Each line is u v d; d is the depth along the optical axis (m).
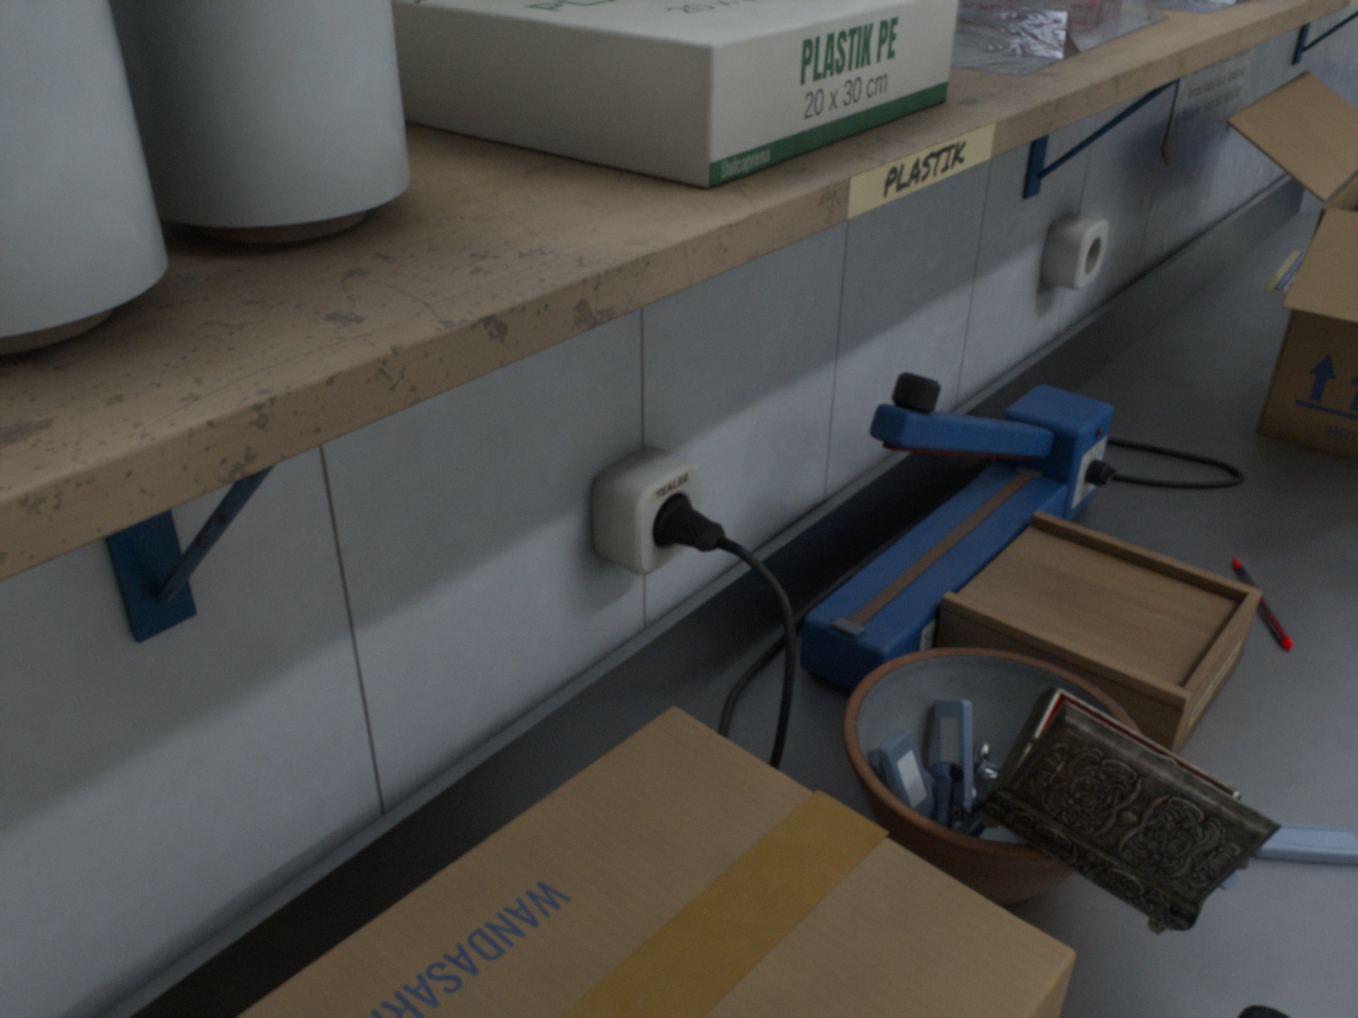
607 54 0.423
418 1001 0.542
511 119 0.465
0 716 0.511
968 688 0.854
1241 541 1.173
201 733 0.600
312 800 0.679
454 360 0.315
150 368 0.286
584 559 0.808
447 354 0.312
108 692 0.549
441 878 0.604
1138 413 1.418
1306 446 1.348
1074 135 1.233
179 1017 0.631
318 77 0.336
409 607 0.688
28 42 0.256
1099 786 0.615
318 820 0.689
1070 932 0.763
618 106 0.430
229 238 0.367
